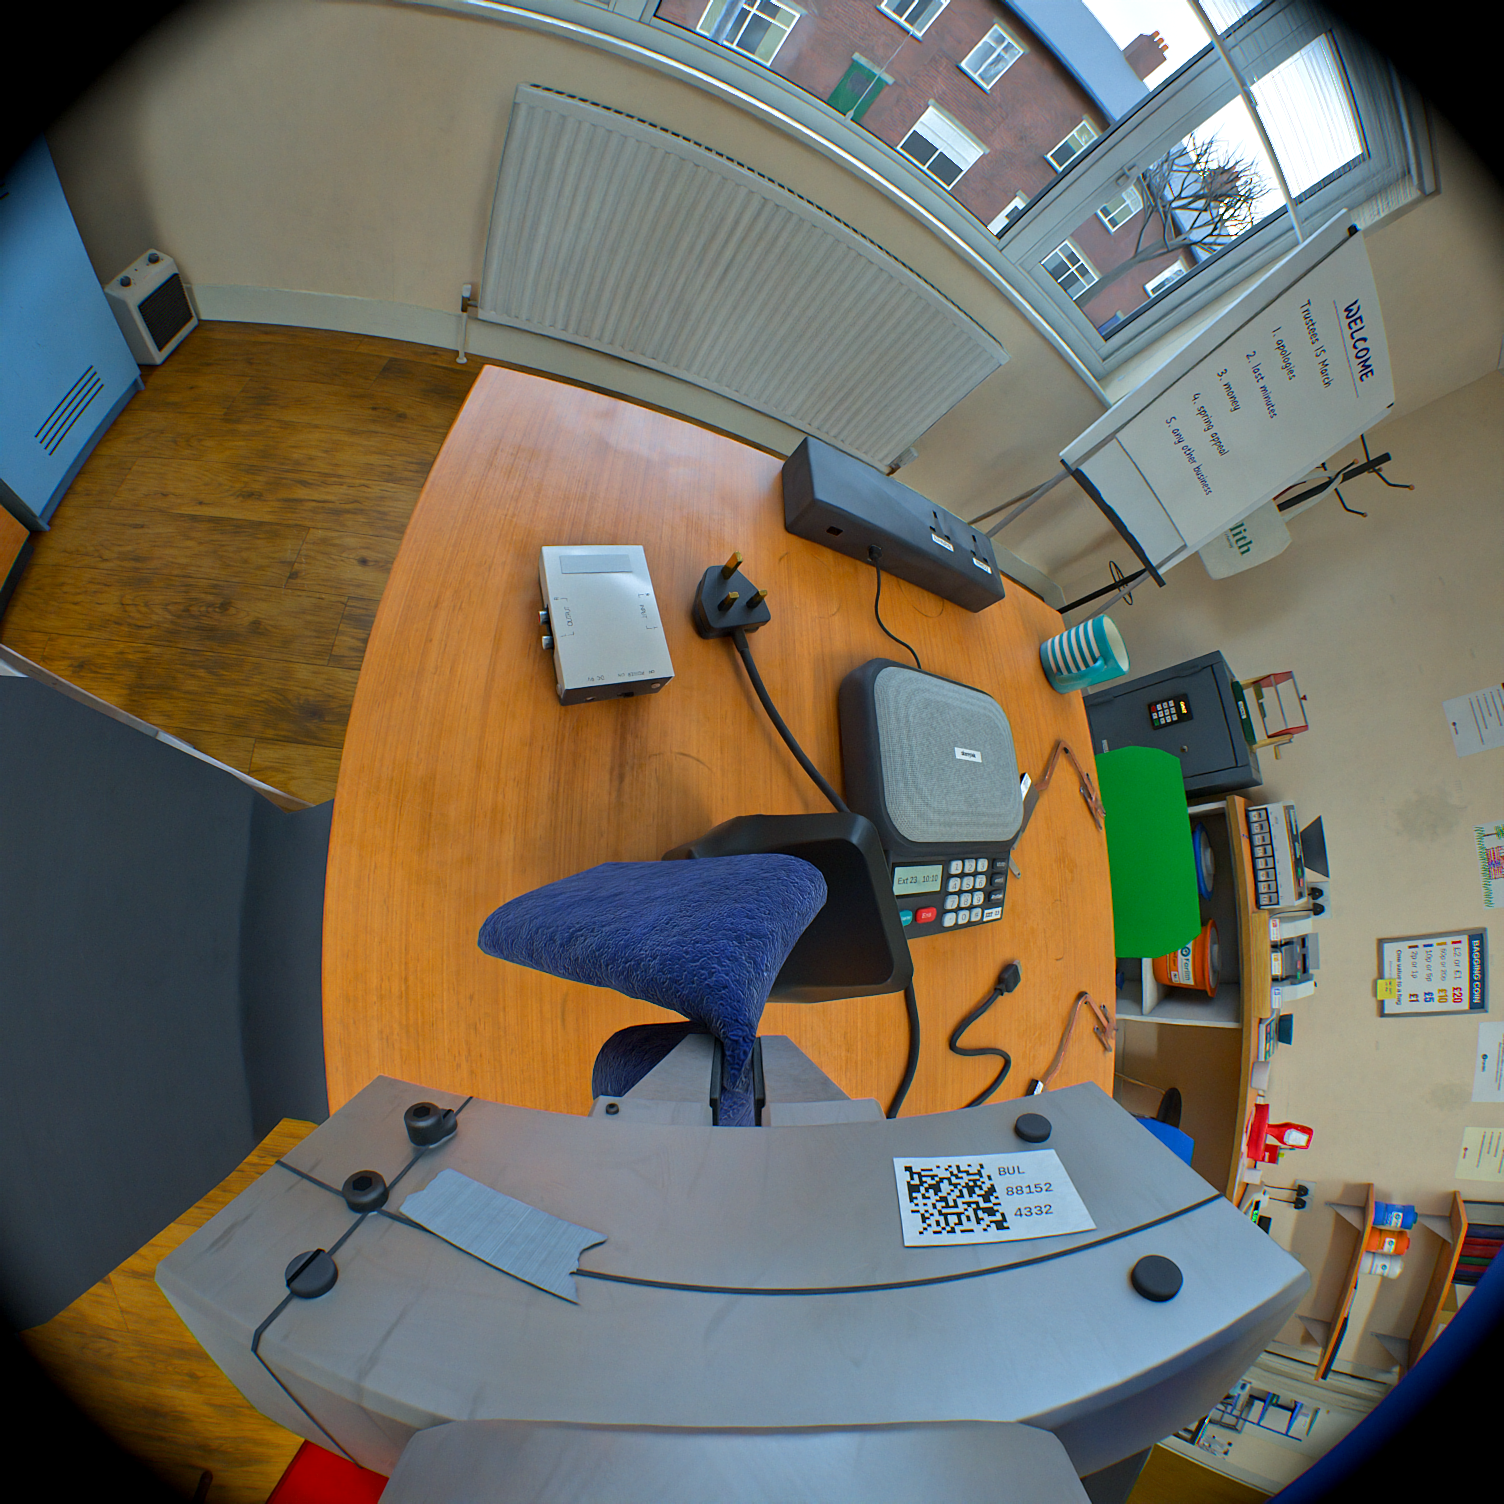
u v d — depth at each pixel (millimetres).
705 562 324
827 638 364
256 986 277
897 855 304
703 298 909
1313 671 1161
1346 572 1012
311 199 465
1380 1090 665
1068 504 1668
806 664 346
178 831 215
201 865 236
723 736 298
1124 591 1331
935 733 327
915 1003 314
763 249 785
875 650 388
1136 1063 1567
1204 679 1264
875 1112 77
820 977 193
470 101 396
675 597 305
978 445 1444
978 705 369
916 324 957
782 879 158
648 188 627
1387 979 767
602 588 249
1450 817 669
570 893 179
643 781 265
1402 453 717
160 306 430
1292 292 420
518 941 151
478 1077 183
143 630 527
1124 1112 55
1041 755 495
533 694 246
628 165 573
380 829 192
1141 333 962
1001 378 1158
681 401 1301
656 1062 133
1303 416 646
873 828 180
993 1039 357
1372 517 884
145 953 171
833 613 374
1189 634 1648
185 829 222
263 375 700
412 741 208
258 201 404
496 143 502
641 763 267
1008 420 1314
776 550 361
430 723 215
